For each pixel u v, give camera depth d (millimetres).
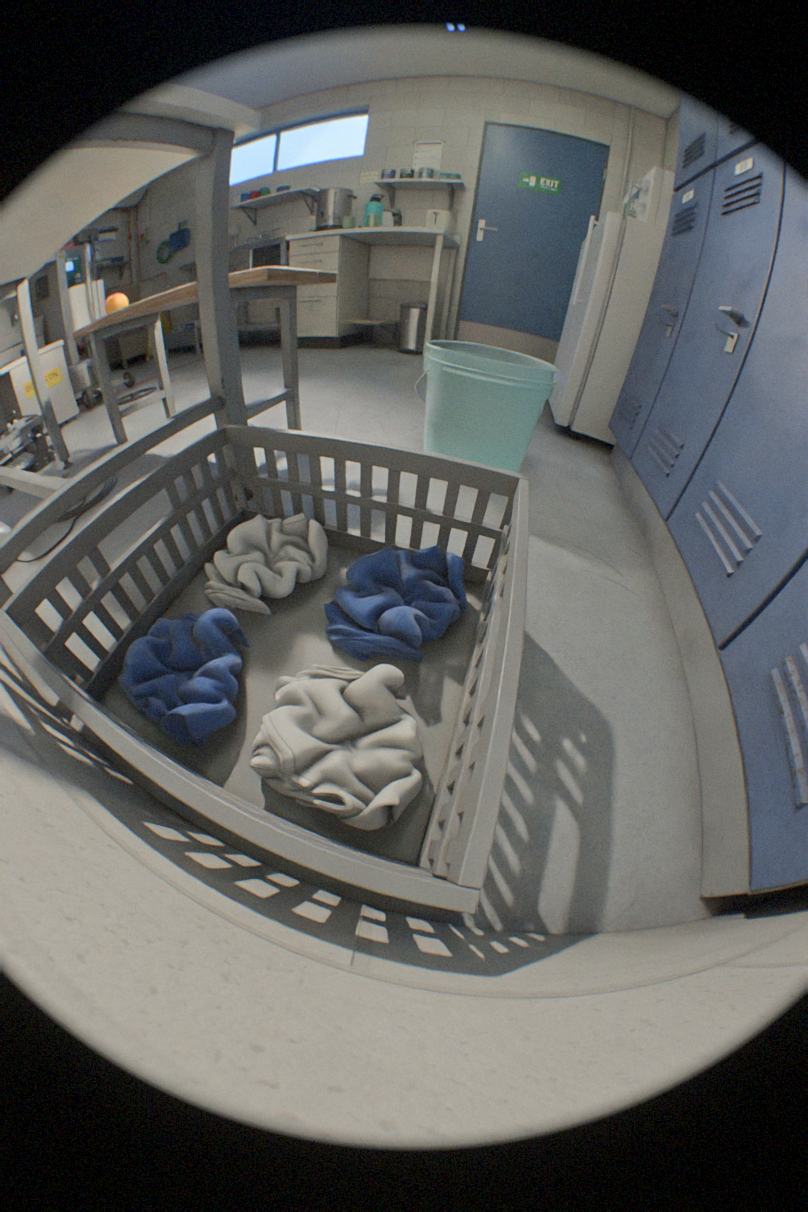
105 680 303
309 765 259
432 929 182
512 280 1766
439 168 1188
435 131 926
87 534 250
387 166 1218
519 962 118
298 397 785
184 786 125
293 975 60
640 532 704
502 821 292
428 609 399
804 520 201
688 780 313
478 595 483
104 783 168
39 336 1192
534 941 171
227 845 234
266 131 900
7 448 593
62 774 114
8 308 789
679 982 52
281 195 1327
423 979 83
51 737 158
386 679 305
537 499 733
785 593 224
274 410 1015
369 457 400
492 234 1536
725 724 306
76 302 789
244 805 185
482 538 606
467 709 312
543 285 1727
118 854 81
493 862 261
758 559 275
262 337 2488
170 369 1798
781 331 186
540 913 221
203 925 68
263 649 386
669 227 393
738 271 227
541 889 239
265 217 1593
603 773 328
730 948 67
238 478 478
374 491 680
